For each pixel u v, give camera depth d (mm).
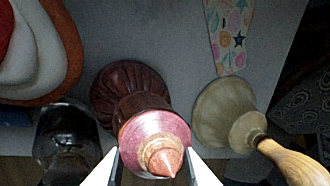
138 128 135
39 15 122
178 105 237
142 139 136
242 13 214
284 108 767
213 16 205
